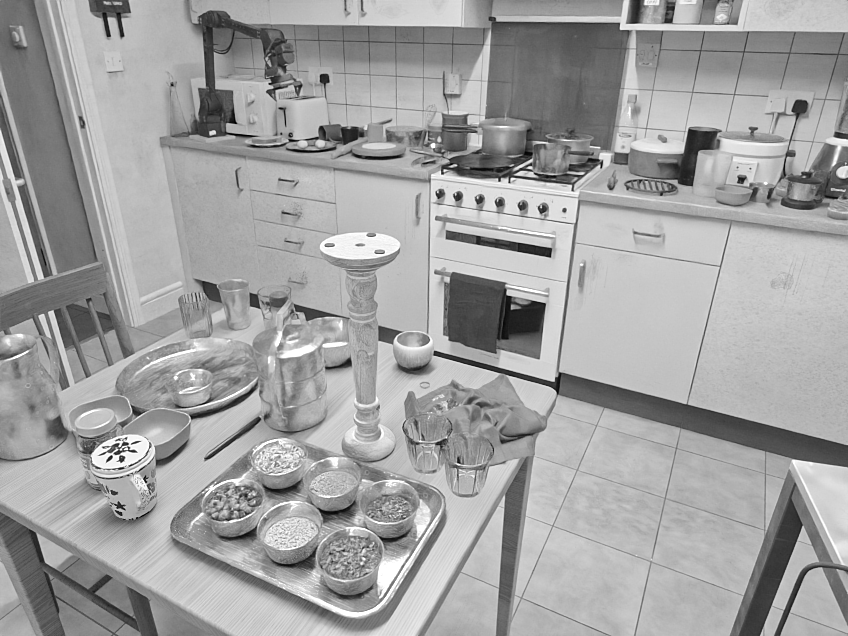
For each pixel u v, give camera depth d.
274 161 2.717
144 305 3.110
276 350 1.038
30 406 0.994
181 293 3.312
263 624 0.749
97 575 1.708
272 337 1.076
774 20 1.890
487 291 2.376
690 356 2.172
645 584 1.701
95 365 2.746
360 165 2.488
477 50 2.675
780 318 1.981
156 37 2.865
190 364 1.312
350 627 0.747
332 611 0.744
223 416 1.143
